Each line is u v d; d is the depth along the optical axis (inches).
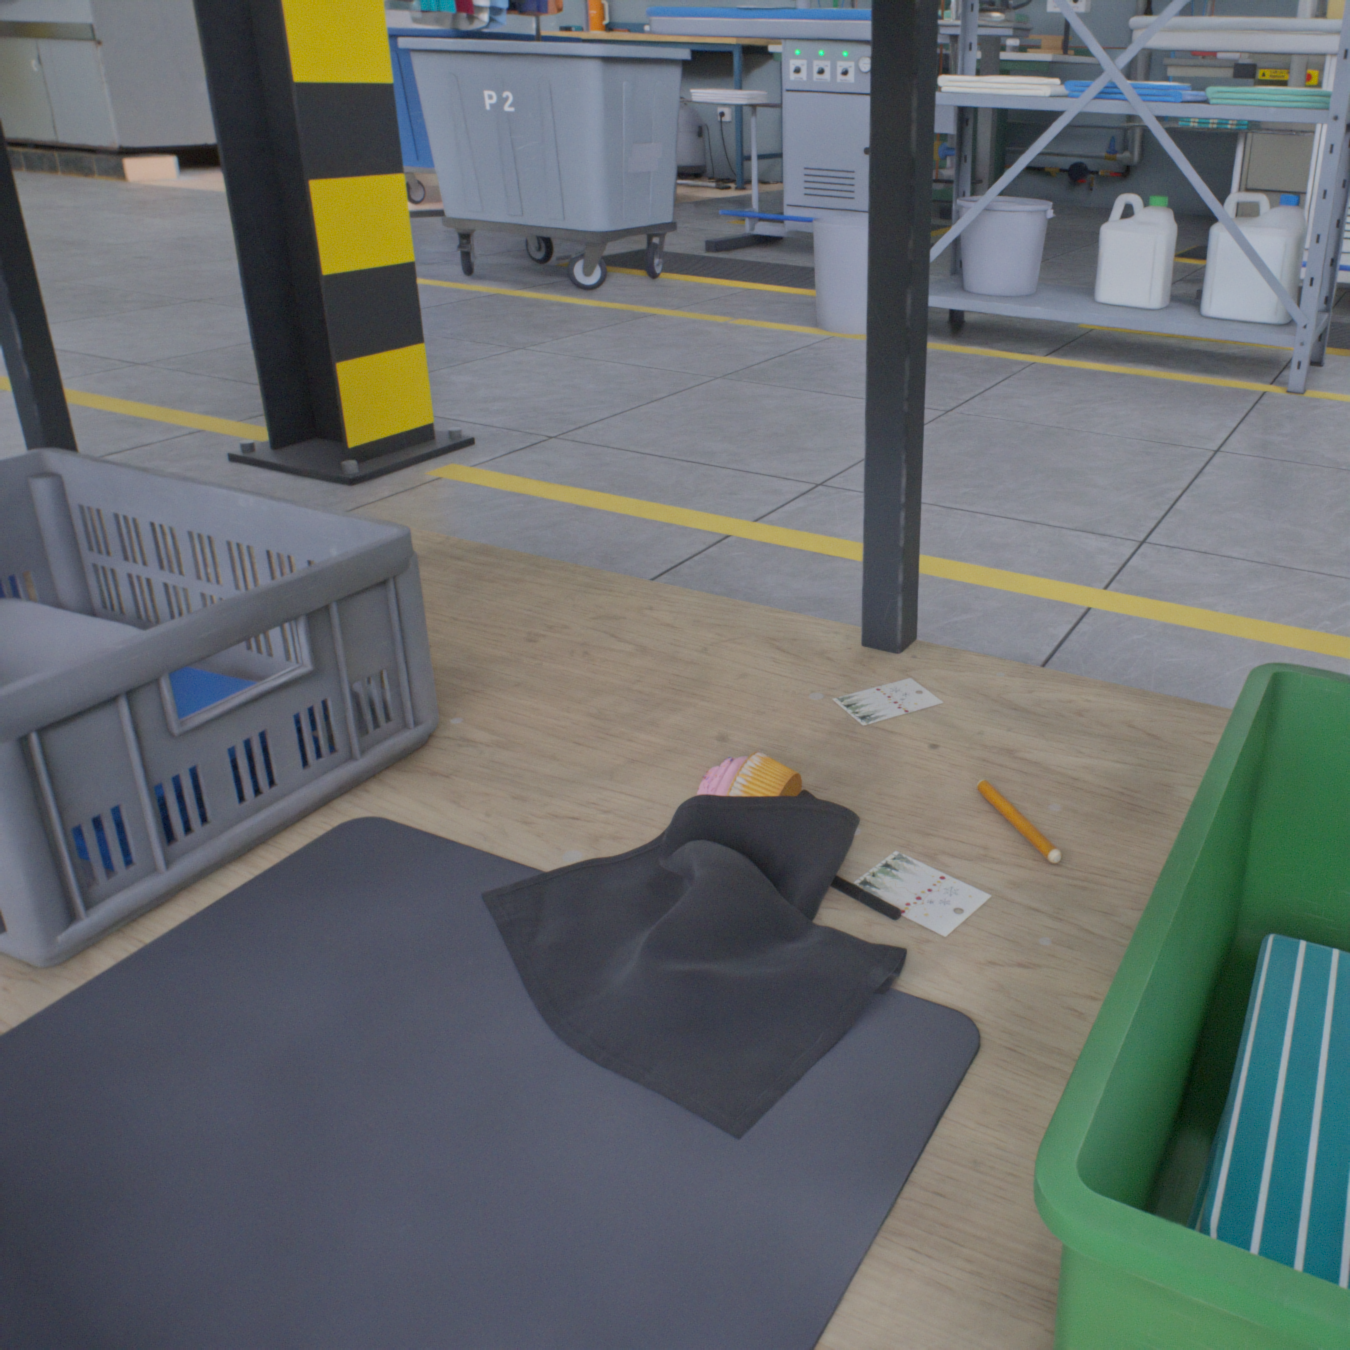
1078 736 37.86
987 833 32.85
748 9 180.75
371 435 86.41
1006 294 131.56
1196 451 98.65
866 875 30.87
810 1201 21.80
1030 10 275.18
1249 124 161.72
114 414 97.25
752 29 181.62
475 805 33.19
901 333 38.61
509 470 87.76
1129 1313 14.31
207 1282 19.96
